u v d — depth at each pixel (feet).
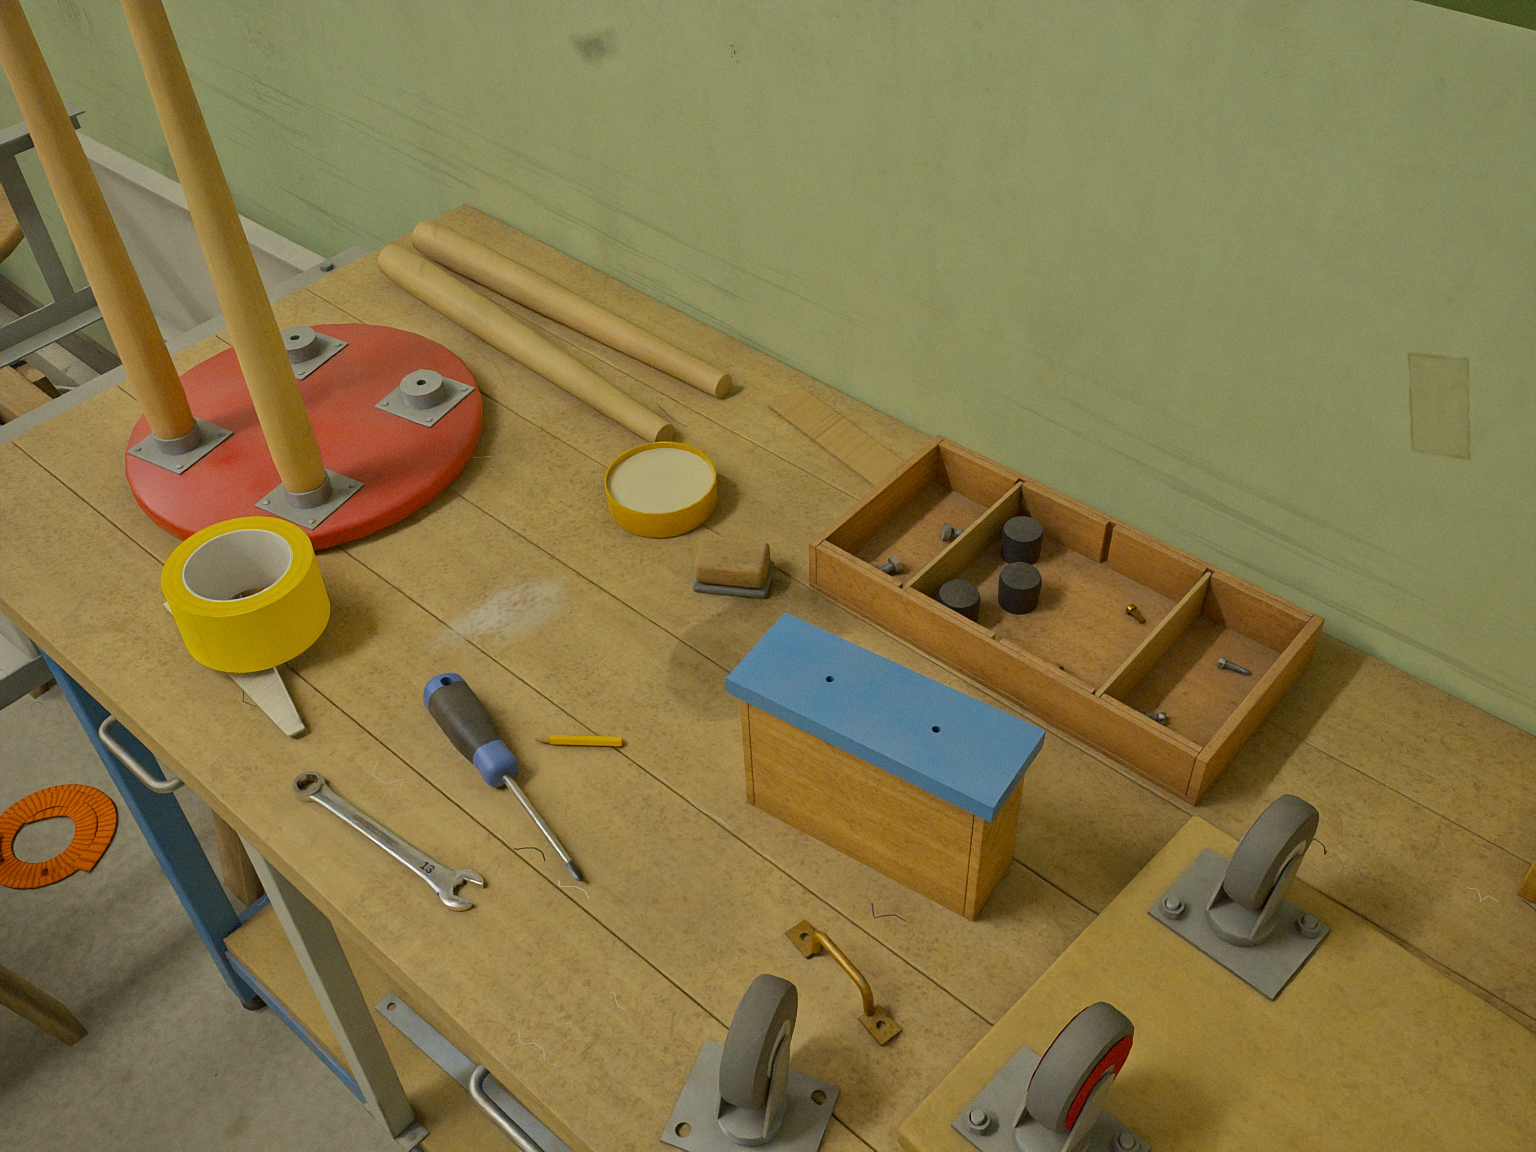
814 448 4.213
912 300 4.007
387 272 4.837
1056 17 3.216
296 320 4.783
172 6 6.041
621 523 3.976
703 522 3.994
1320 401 3.293
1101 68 3.209
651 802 3.329
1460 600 3.331
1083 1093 2.488
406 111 5.254
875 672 3.016
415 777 3.408
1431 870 3.124
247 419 4.273
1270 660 3.538
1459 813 3.225
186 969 6.296
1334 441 3.326
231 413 4.297
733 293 4.533
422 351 4.485
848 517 3.761
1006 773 2.817
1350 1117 2.681
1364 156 2.913
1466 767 3.314
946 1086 2.750
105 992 6.234
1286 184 3.060
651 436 4.201
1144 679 3.510
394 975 3.124
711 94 4.108
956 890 3.033
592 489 4.121
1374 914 3.053
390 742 3.487
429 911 3.146
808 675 3.017
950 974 2.989
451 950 3.075
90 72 6.983
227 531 3.687
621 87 4.360
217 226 3.379
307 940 4.257
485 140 5.009
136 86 6.715
